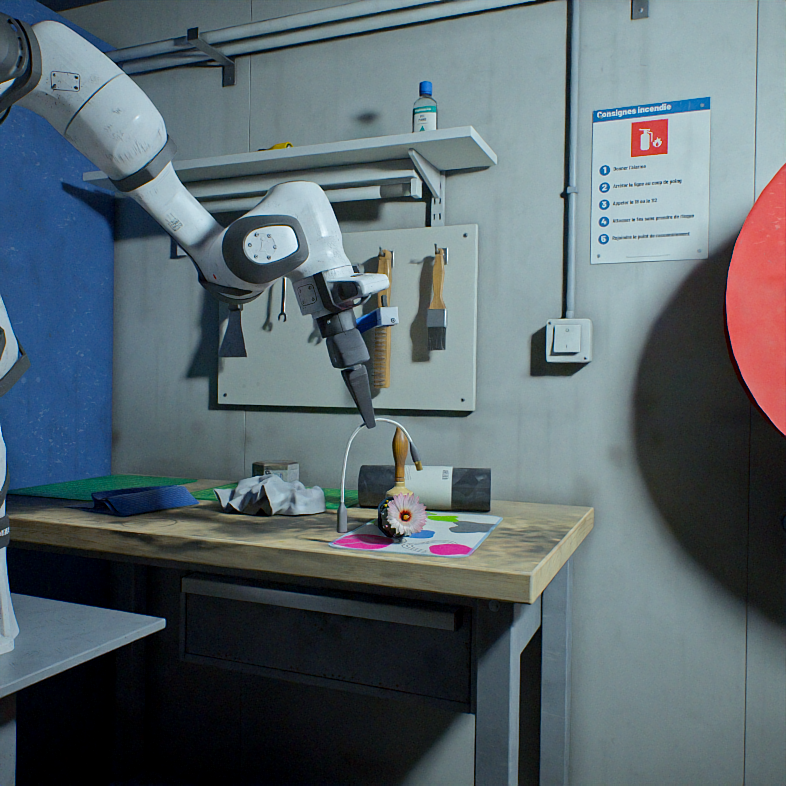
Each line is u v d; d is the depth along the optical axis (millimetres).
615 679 1444
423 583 975
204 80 1807
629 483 1435
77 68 883
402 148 1423
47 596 1729
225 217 1783
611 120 1447
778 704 1339
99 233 1859
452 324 1549
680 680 1400
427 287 1570
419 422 1596
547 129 1496
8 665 790
